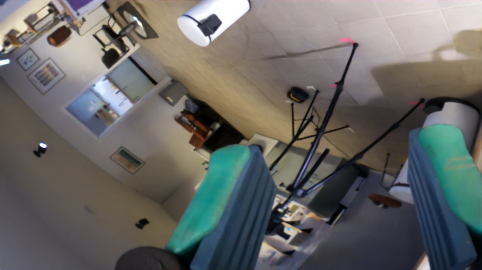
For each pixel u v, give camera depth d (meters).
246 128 4.721
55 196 1.571
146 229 2.434
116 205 2.597
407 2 1.273
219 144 4.987
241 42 2.437
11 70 3.242
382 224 2.239
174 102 4.806
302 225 2.874
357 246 2.076
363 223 2.367
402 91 1.714
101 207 2.174
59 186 1.848
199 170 4.981
